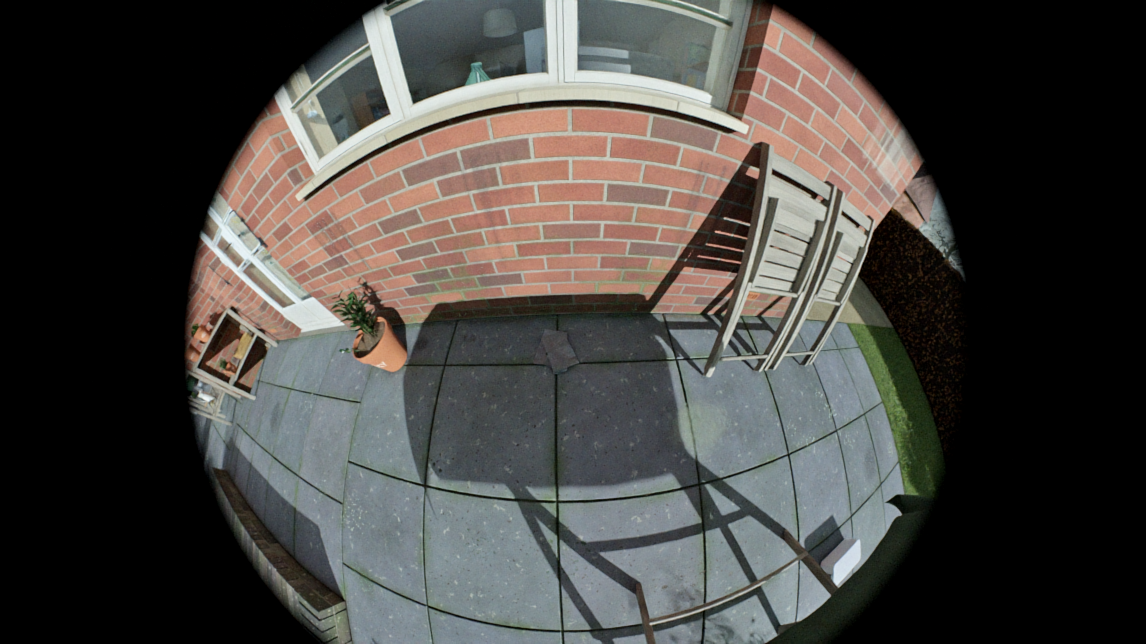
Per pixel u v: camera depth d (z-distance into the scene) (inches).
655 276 35.61
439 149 15.43
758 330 42.92
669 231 27.43
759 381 36.11
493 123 14.33
